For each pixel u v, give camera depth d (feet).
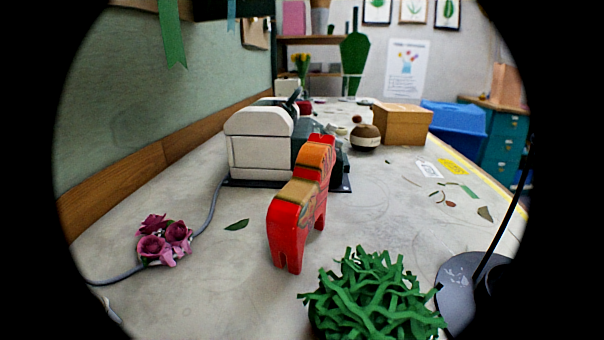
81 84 0.884
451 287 0.634
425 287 0.667
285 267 0.777
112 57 1.055
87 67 0.903
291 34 5.007
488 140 5.173
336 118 2.978
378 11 5.871
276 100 1.540
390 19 5.883
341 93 6.684
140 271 0.735
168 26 0.698
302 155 0.804
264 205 1.135
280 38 4.694
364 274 0.540
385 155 1.736
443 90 6.530
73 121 0.863
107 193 1.058
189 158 1.741
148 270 0.743
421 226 0.952
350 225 0.981
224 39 2.474
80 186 0.893
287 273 0.753
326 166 0.815
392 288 0.483
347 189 1.245
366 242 0.881
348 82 4.277
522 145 5.046
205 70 2.106
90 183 0.952
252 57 3.564
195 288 0.688
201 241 0.896
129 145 1.242
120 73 1.129
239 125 1.216
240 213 1.075
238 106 2.970
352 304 0.446
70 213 0.824
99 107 1.013
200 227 0.979
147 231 0.823
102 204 1.024
